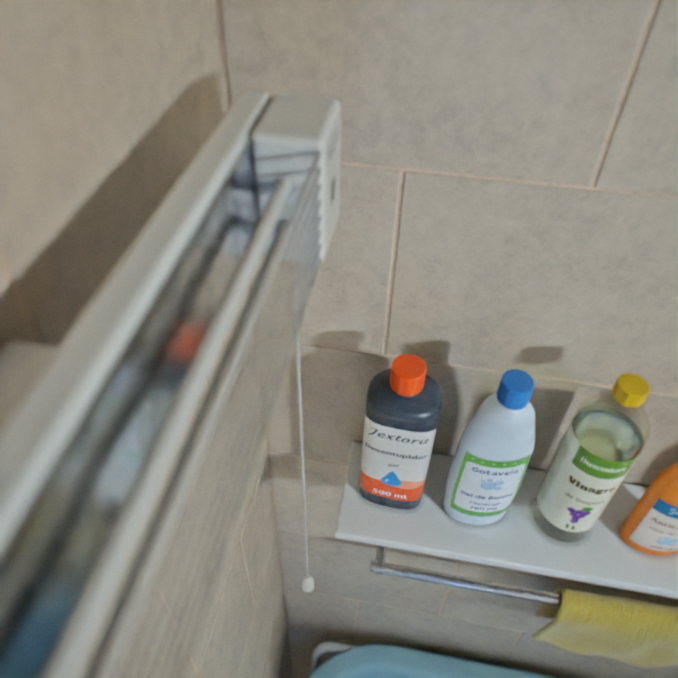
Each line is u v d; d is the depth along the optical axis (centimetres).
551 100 49.9
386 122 53.8
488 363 72.2
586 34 46.1
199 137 49.5
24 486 19.7
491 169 55.1
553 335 67.4
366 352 74.9
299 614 139.2
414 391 64.6
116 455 25.2
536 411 76.6
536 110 50.7
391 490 76.5
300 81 52.7
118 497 26.0
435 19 47.3
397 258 63.9
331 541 111.2
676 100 48.2
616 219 56.3
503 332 68.4
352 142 55.7
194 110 47.7
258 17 49.6
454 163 55.3
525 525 78.2
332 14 48.4
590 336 66.5
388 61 50.1
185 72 45.1
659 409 72.4
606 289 61.9
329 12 48.4
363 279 66.7
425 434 67.5
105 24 33.7
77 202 33.3
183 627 22.8
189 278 30.8
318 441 89.8
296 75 52.4
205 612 25.5
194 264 31.2
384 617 131.4
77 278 34.3
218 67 51.6
